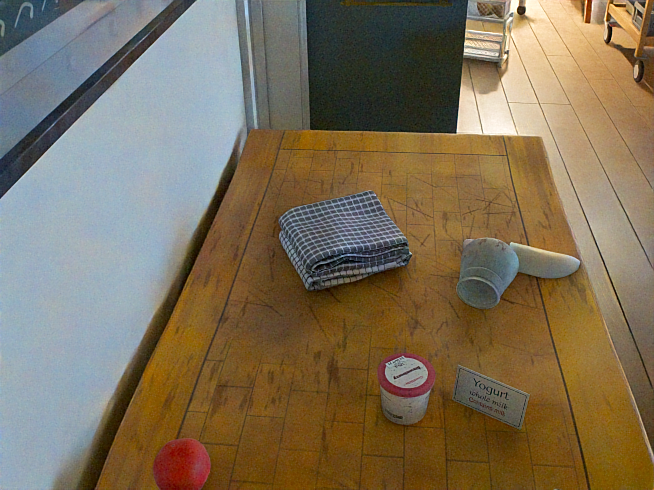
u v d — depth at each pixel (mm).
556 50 4324
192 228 1183
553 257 1051
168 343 940
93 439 806
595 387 848
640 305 2196
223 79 1349
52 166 685
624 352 2016
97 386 814
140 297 947
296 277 1066
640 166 2993
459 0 2336
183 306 1013
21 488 643
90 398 795
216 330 964
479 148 1400
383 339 940
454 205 1237
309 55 2504
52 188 687
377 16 2397
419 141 1429
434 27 2398
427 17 2381
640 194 2789
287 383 867
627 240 2511
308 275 1023
